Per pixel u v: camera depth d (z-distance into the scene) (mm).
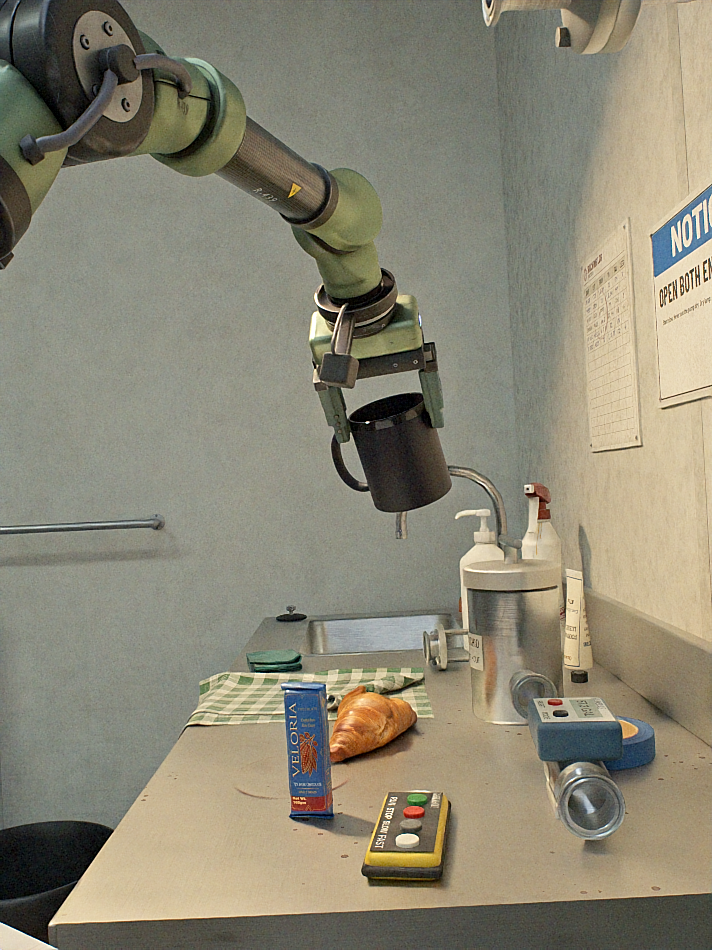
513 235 1820
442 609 1844
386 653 1396
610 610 1163
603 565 1264
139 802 769
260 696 1135
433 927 553
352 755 861
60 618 1907
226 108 465
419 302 1911
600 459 1253
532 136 1589
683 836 640
